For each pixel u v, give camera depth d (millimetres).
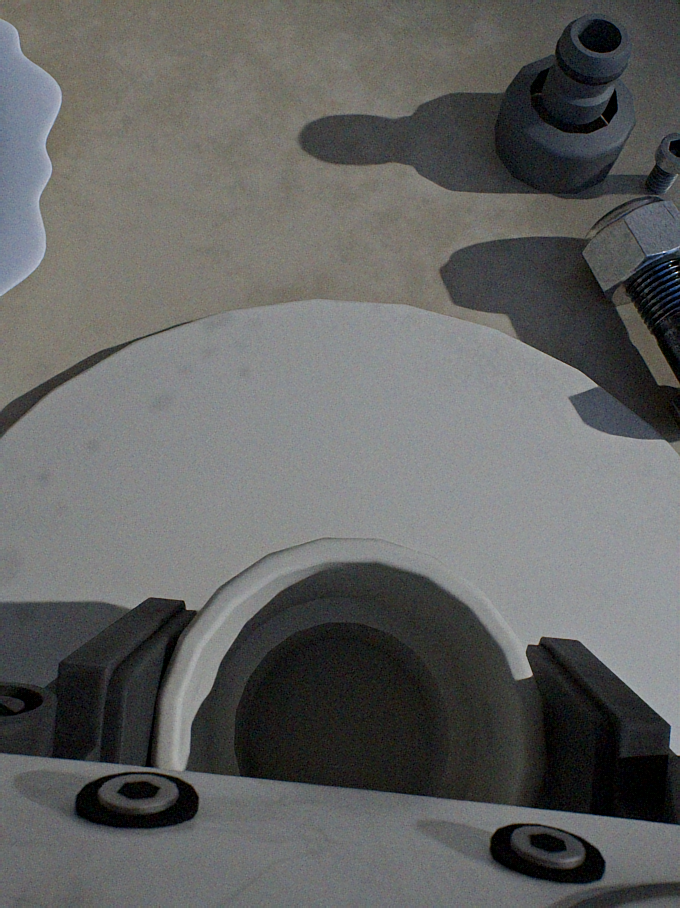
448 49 225
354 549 108
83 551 164
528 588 162
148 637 104
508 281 200
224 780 51
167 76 219
